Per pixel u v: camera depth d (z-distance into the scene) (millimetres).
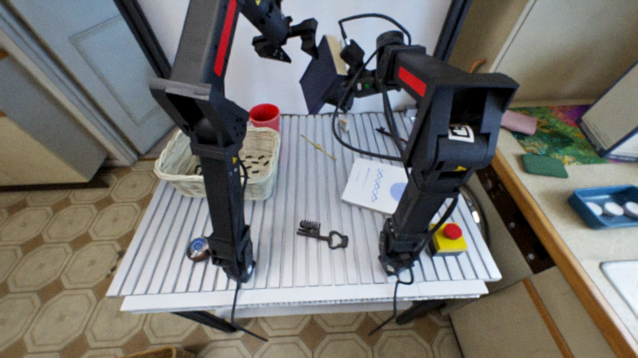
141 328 1276
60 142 1516
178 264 601
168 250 624
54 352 1219
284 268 593
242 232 509
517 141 803
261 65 818
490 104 277
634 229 607
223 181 416
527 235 730
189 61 319
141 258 612
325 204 705
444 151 291
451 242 573
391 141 867
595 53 808
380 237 537
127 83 1795
